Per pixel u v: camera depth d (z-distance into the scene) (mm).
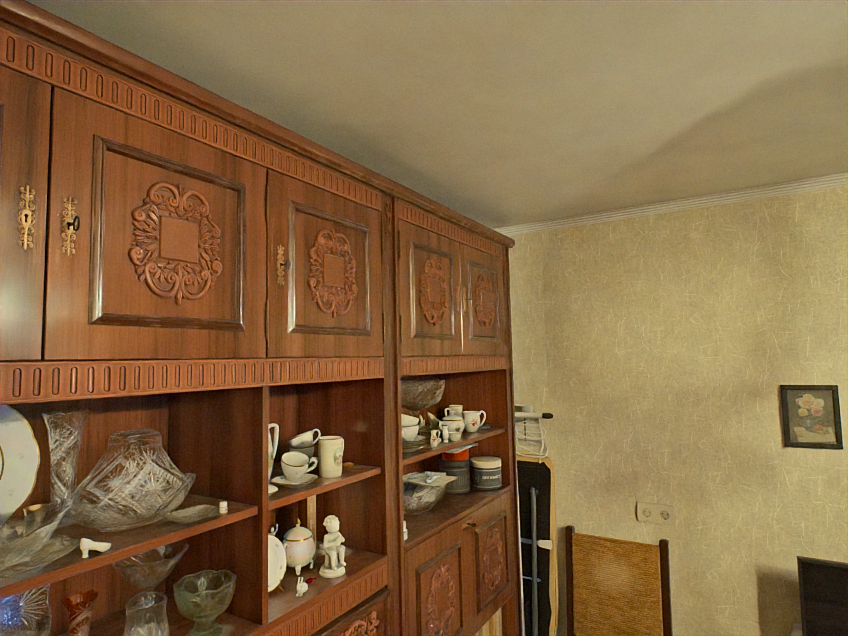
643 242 2387
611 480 2399
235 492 1212
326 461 1433
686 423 2253
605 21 1059
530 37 1107
